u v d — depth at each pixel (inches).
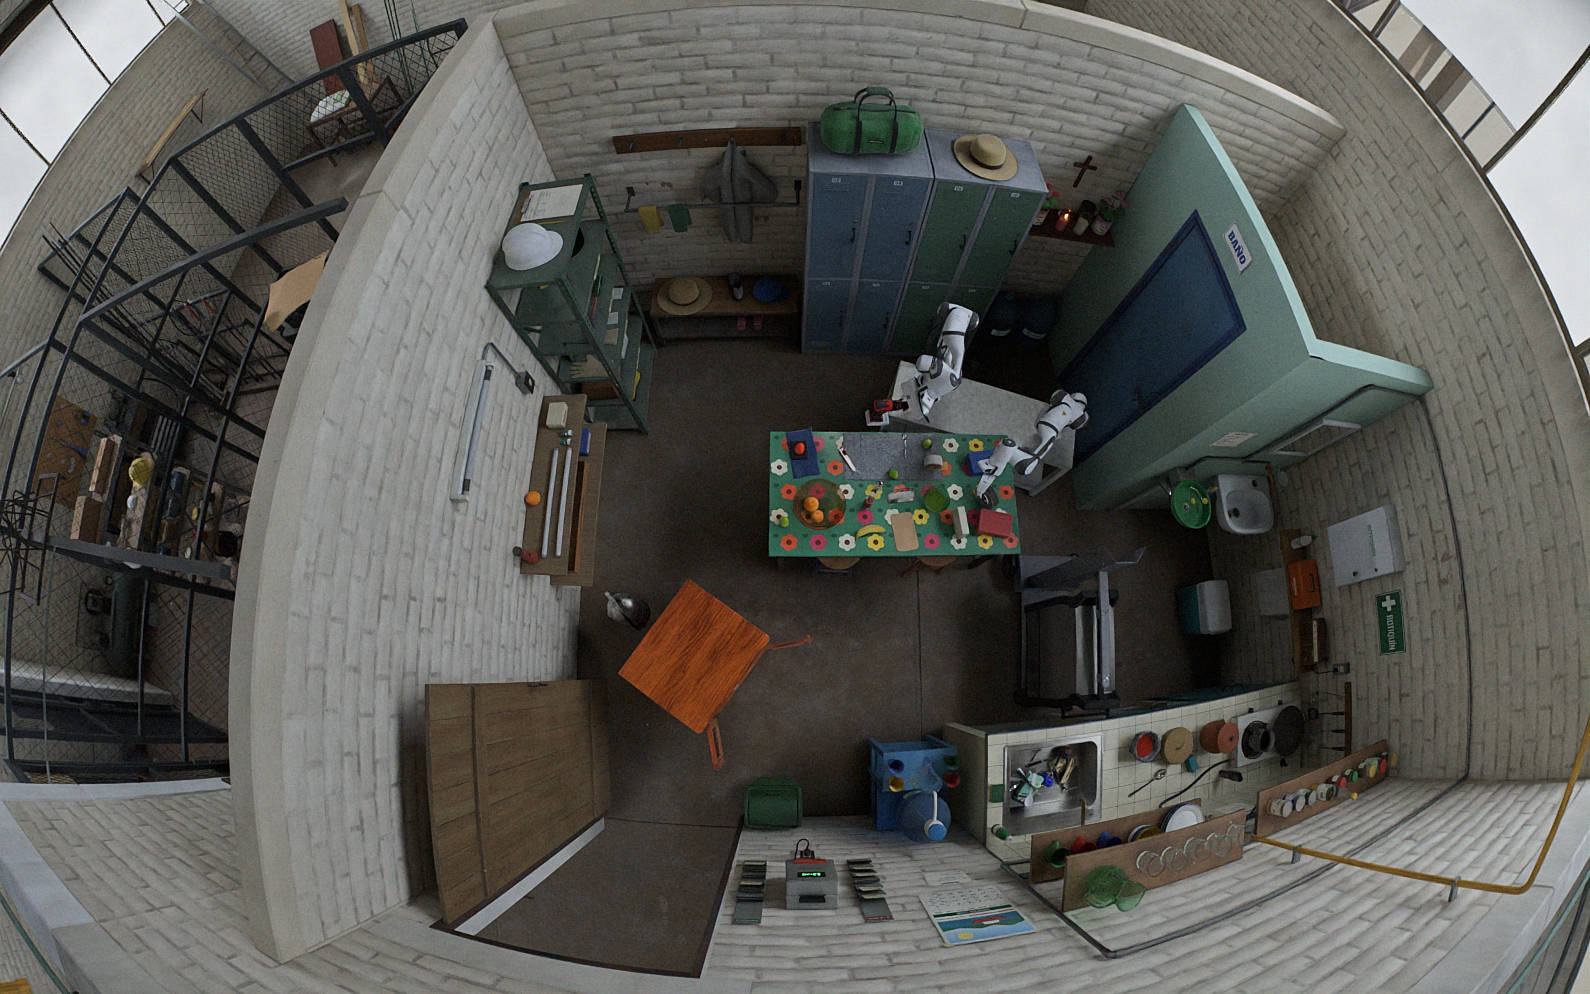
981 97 92.07
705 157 110.47
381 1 145.08
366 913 45.93
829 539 117.84
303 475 48.38
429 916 53.14
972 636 140.89
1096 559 106.68
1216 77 73.27
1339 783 64.62
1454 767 50.13
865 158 97.62
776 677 137.76
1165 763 98.56
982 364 158.82
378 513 63.08
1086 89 85.65
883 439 124.14
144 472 93.96
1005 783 98.49
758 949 58.71
